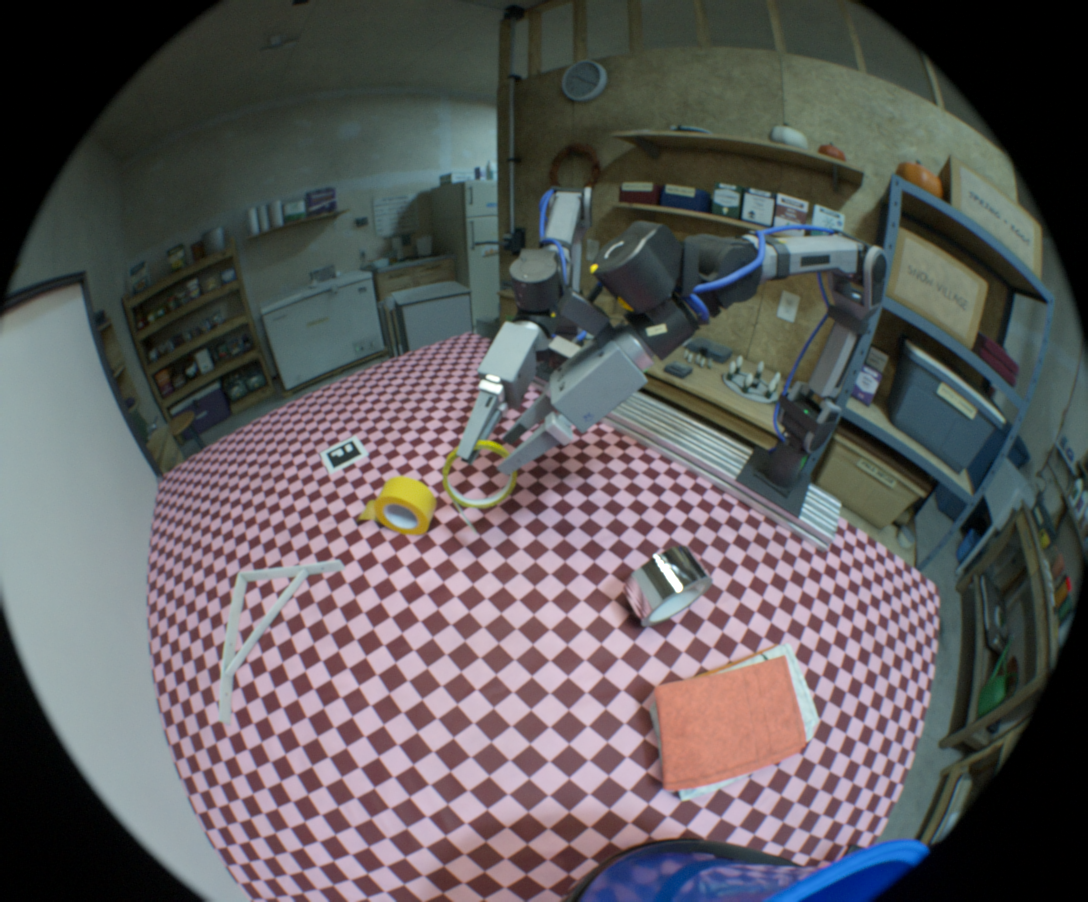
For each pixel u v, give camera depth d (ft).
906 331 2.635
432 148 9.398
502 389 1.289
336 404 2.690
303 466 2.062
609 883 0.405
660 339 0.953
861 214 2.368
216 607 1.173
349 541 1.618
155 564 1.243
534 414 1.323
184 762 0.455
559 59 5.787
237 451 2.185
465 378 2.982
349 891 0.312
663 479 2.008
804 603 1.293
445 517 1.775
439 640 1.256
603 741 0.943
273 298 8.163
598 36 4.121
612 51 4.926
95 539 0.703
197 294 5.812
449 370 3.116
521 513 1.807
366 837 0.555
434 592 1.432
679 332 0.940
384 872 0.443
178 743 0.515
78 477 0.652
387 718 0.971
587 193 1.802
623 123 4.020
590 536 1.692
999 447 2.862
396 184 9.489
